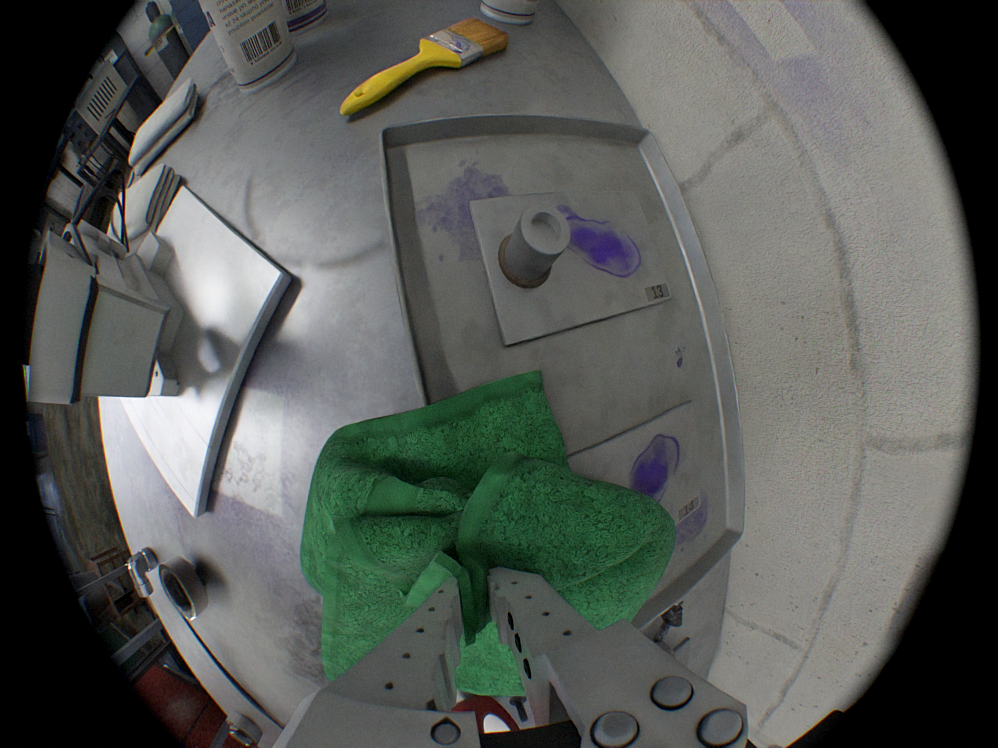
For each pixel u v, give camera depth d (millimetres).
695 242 174
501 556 83
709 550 161
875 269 57
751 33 73
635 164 191
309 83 142
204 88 112
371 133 149
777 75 75
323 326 131
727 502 173
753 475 175
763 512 159
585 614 85
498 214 150
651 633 148
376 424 122
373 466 115
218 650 67
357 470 100
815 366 115
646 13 146
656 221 186
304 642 97
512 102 176
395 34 165
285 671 85
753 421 177
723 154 154
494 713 101
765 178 125
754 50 80
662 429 157
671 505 153
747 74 98
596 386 156
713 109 143
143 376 58
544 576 75
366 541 76
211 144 117
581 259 158
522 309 146
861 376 76
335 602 83
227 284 107
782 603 110
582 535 77
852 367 83
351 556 73
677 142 194
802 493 120
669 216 190
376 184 146
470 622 65
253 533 104
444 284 145
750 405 180
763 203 134
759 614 132
